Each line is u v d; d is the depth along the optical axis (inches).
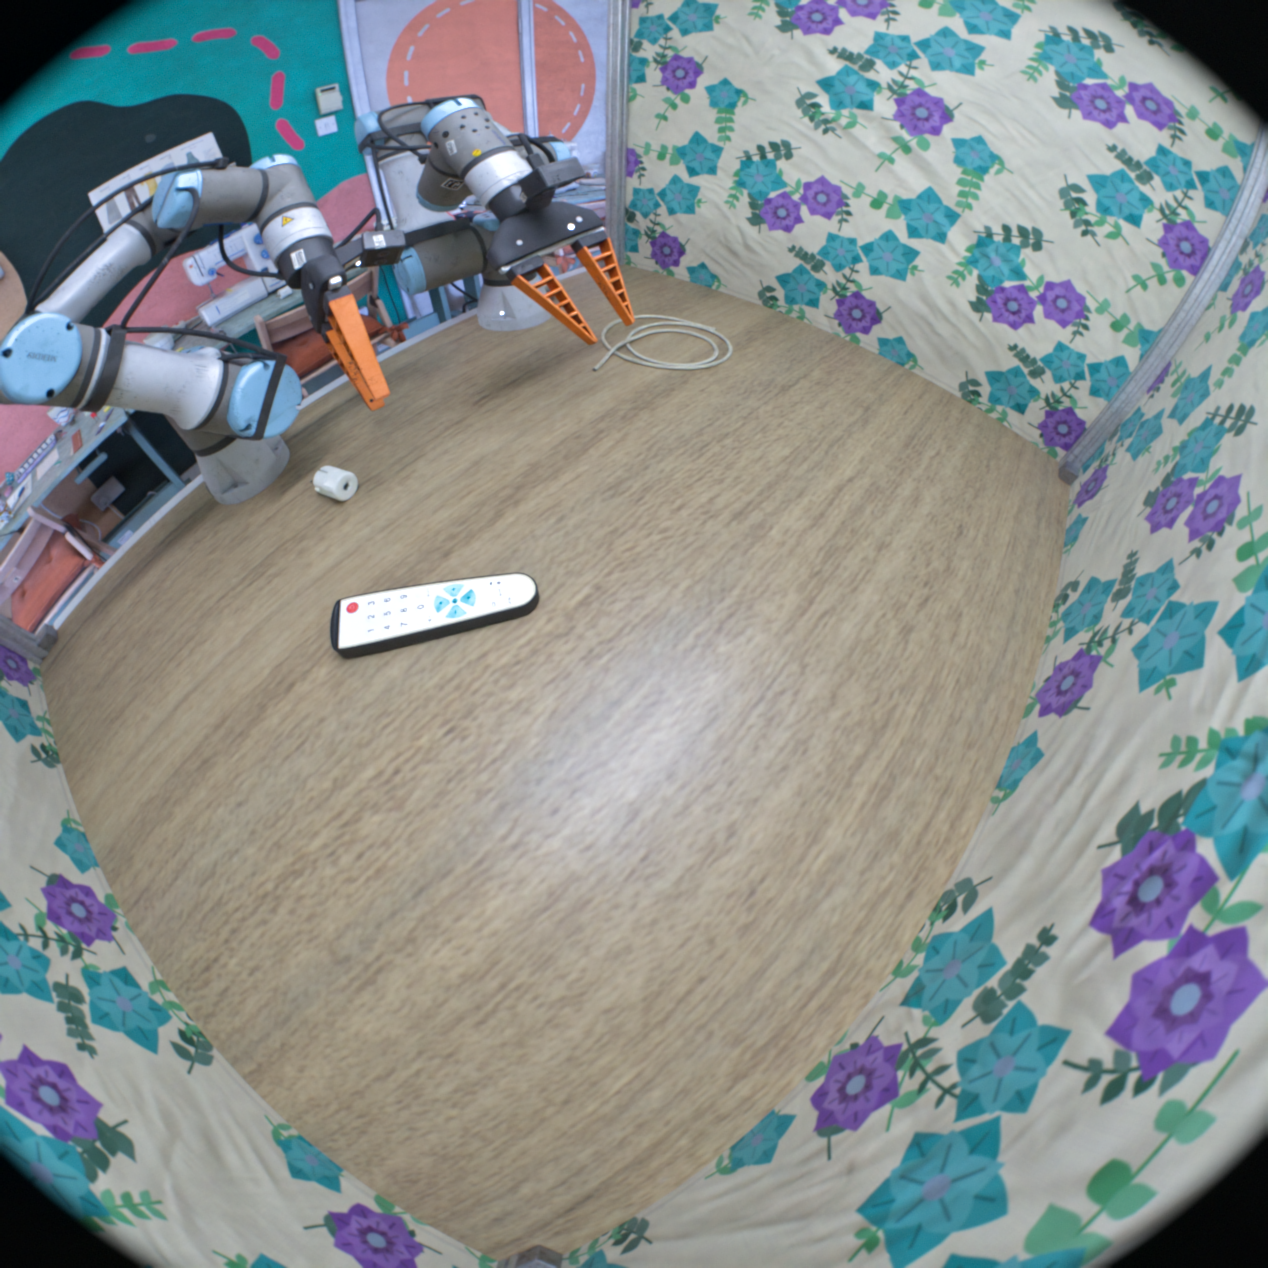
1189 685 7.17
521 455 20.88
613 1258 4.78
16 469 32.44
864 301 24.75
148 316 38.78
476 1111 8.94
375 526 18.89
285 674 15.61
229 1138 5.04
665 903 12.58
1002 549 19.25
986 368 22.68
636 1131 8.81
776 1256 3.09
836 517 19.56
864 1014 10.43
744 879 12.92
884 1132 5.53
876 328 25.82
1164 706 7.85
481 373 24.33
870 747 14.86
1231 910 2.85
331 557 18.12
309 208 10.43
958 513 20.17
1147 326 12.71
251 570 17.82
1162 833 5.77
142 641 15.99
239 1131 5.63
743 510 19.52
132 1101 3.59
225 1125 5.47
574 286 30.61
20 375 4.94
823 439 22.09
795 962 11.62
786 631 16.87
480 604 16.26
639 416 22.35
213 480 18.34
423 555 18.16
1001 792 13.44
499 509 19.30
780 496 20.00
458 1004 10.81
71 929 7.24
